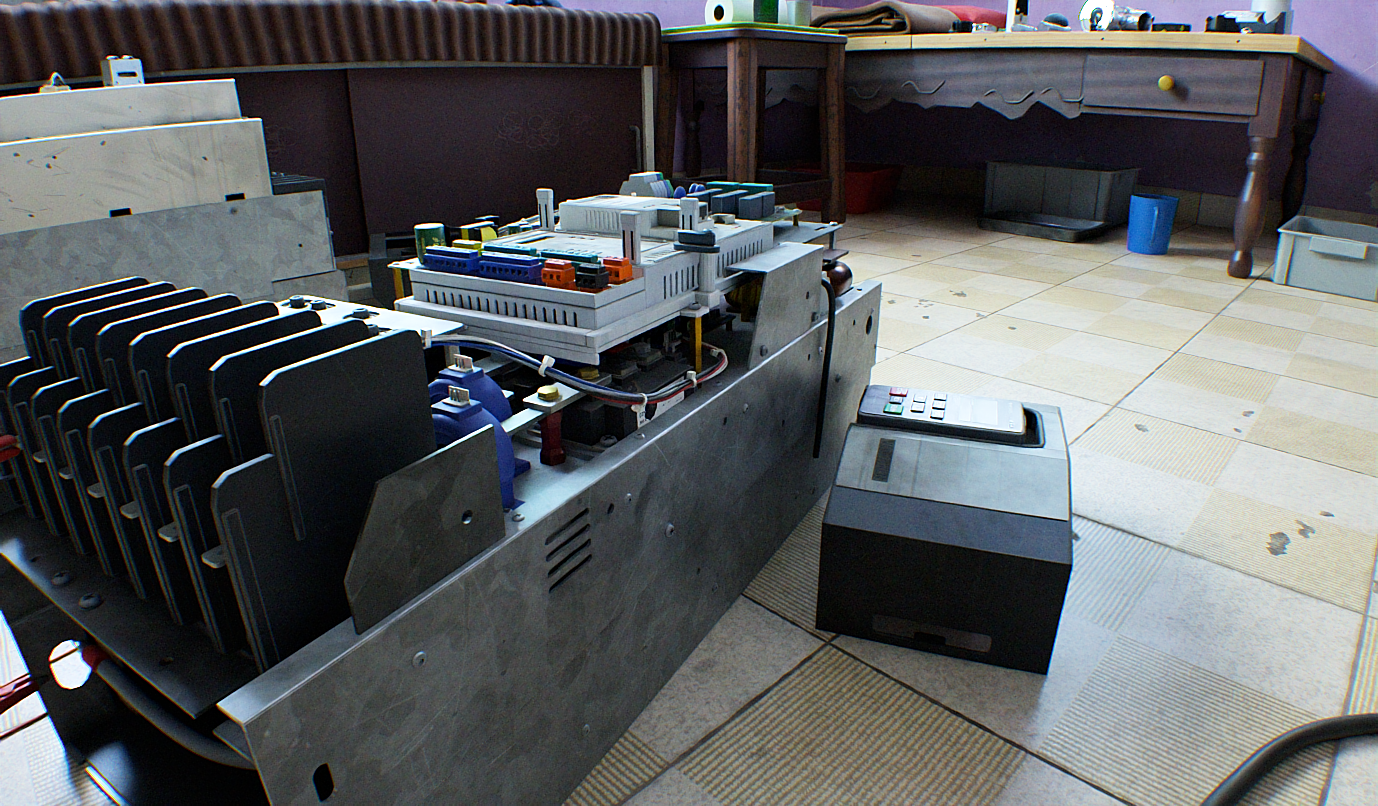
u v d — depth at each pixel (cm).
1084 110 176.7
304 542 27.3
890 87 211.0
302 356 29.6
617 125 196.3
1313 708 45.6
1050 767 43.1
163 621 31.2
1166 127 233.7
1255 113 150.4
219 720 45.8
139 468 27.4
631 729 46.8
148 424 30.5
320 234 113.9
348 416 28.2
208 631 30.1
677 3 258.5
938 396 62.6
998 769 43.2
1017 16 191.1
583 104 187.5
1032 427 62.4
